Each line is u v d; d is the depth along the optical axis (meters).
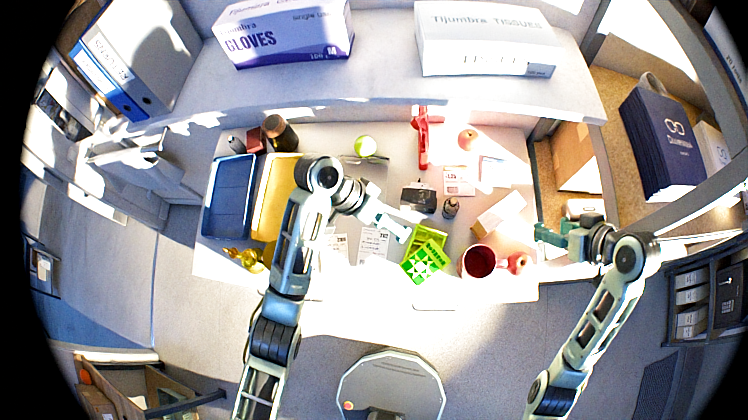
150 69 0.362
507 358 1.456
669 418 0.966
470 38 0.367
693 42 0.165
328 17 0.368
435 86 0.430
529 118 0.825
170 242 1.770
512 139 0.865
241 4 0.374
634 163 0.461
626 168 0.458
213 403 1.379
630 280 0.285
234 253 0.651
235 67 0.463
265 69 0.466
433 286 0.741
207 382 1.433
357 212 0.535
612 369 1.329
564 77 0.434
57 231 1.887
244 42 0.405
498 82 0.430
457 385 1.425
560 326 1.486
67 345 0.567
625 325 1.423
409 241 0.782
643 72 0.513
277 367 0.439
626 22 0.395
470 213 0.798
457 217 0.796
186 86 0.478
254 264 0.734
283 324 0.472
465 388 1.415
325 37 0.408
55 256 1.760
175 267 1.707
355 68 0.449
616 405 1.214
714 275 0.890
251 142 0.848
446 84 0.430
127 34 0.267
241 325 1.577
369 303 1.608
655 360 1.273
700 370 0.885
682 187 0.356
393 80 0.437
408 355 1.314
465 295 0.729
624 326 1.422
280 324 0.469
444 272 0.751
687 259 1.035
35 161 0.621
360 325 1.569
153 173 0.986
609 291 0.321
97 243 1.795
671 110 0.404
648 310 1.427
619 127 0.489
